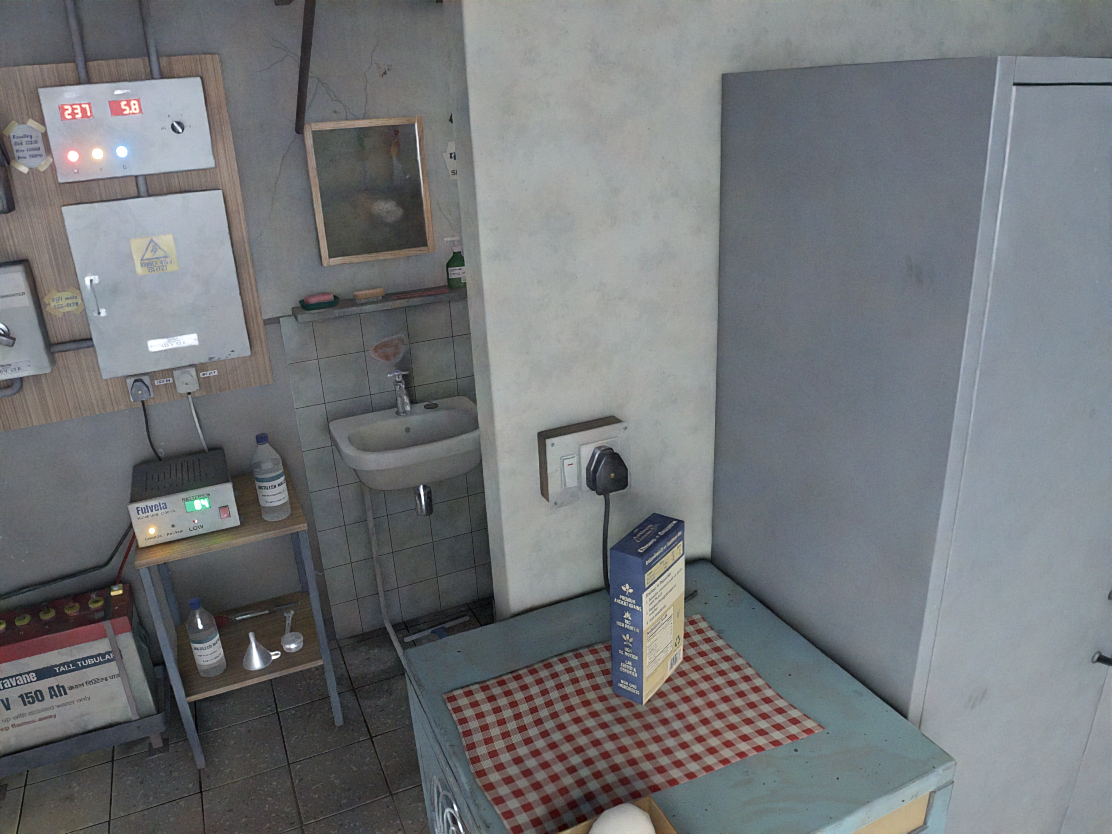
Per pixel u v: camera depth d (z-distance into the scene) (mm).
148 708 2384
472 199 985
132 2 2044
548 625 1140
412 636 2881
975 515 883
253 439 2549
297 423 2589
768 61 1079
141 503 2076
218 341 2300
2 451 2249
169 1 2079
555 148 993
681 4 1001
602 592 1211
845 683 993
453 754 918
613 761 894
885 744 894
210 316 2269
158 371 2347
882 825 845
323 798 2211
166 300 2206
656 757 896
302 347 2514
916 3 1152
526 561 1172
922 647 921
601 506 1197
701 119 1065
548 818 824
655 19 993
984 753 1072
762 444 1126
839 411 971
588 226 1045
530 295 1042
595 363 1115
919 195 800
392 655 2801
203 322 2266
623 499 1210
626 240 1075
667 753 901
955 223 768
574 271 1057
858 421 944
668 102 1037
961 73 726
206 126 2137
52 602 2344
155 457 2438
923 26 1170
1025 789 1168
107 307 2148
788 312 1021
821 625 1080
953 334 796
